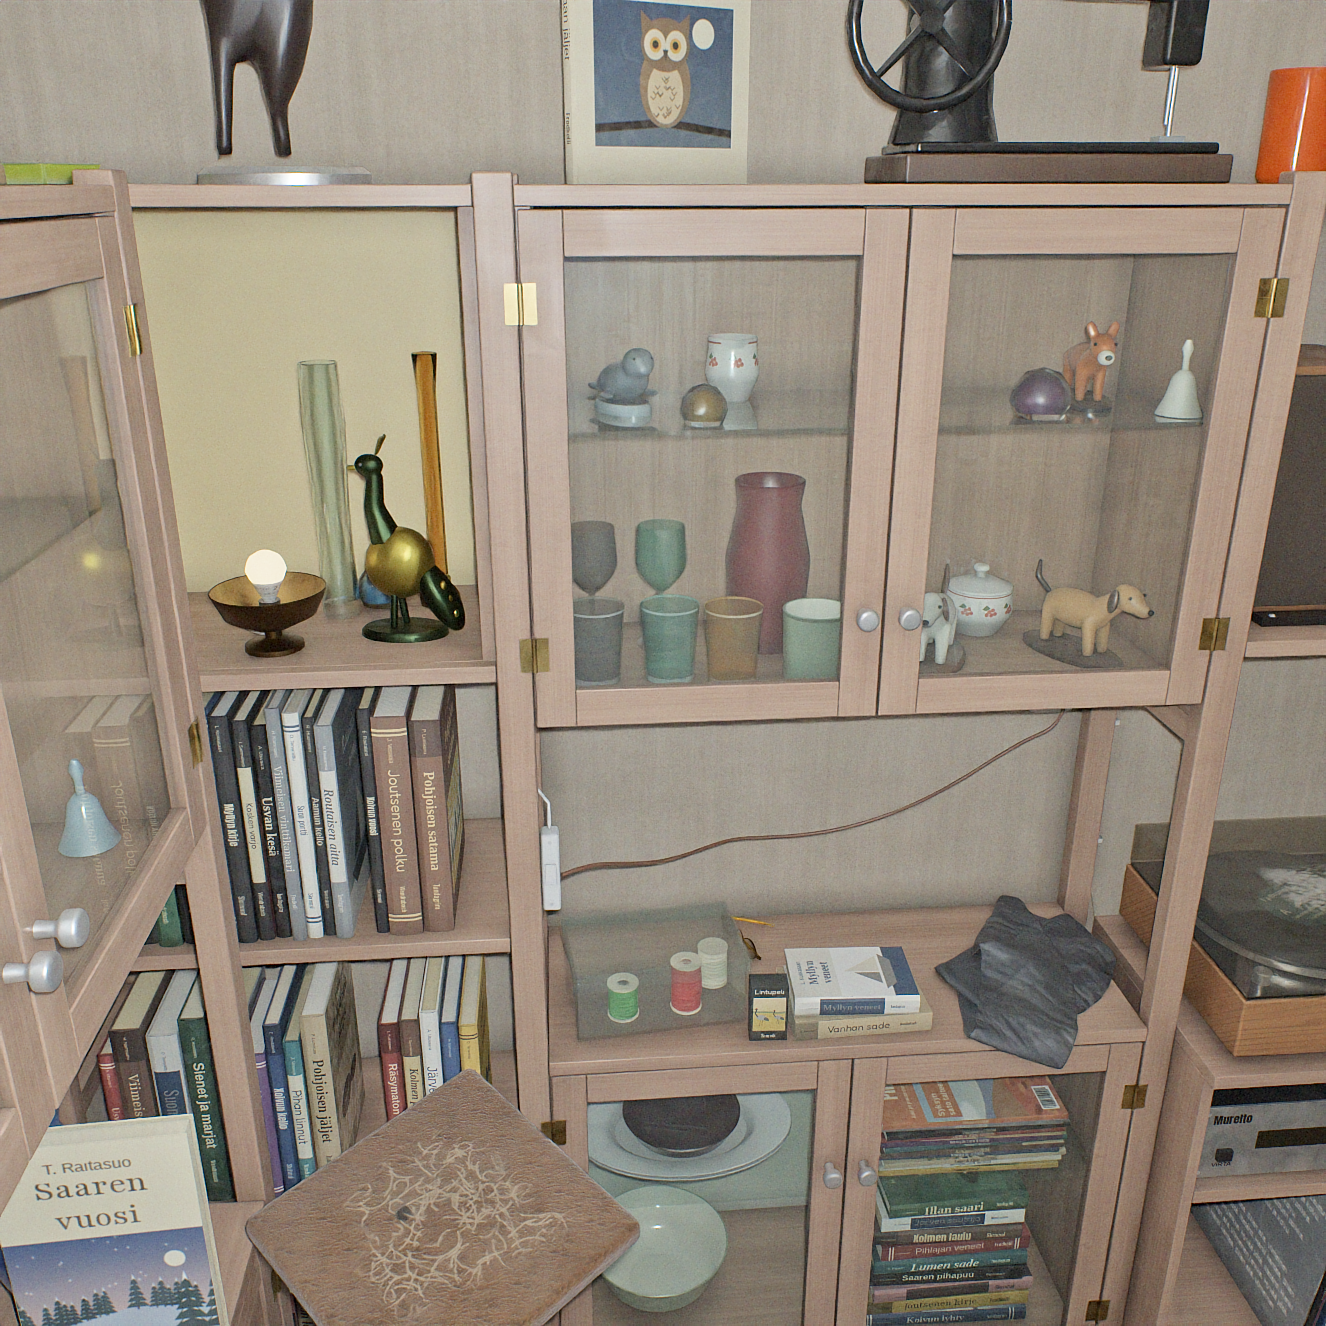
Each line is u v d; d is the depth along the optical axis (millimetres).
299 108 1461
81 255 925
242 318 1520
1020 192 1249
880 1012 1629
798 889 1911
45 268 858
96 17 1409
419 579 1441
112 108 1444
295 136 1471
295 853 1471
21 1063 780
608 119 1316
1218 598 1432
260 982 1719
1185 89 1539
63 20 1408
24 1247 1102
